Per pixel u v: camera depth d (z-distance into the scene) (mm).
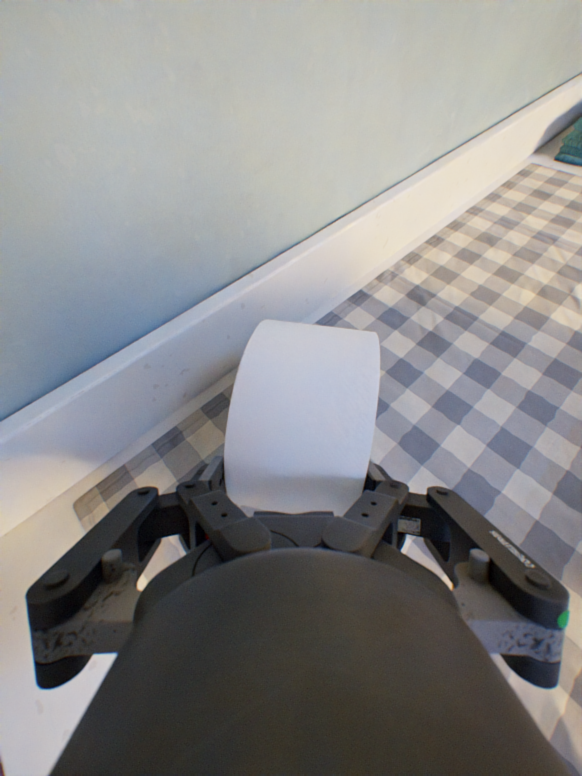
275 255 281
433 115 312
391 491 121
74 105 133
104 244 175
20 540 238
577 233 416
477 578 82
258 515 106
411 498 125
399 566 79
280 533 93
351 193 300
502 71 349
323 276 323
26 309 169
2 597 218
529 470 248
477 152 390
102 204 162
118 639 70
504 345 318
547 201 463
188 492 120
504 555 82
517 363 305
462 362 309
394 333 335
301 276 295
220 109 173
